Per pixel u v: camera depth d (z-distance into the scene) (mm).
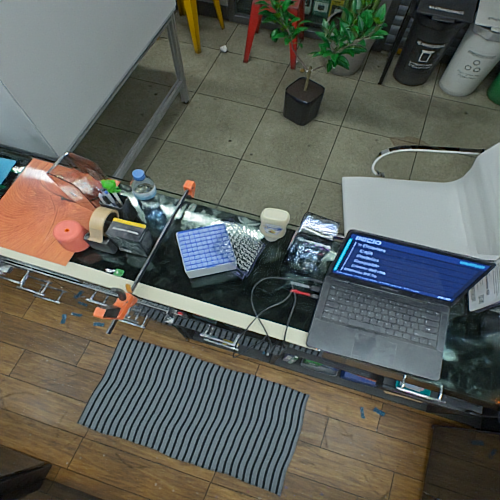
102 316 906
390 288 1042
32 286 1723
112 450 1785
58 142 1573
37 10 1254
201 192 2384
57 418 1841
